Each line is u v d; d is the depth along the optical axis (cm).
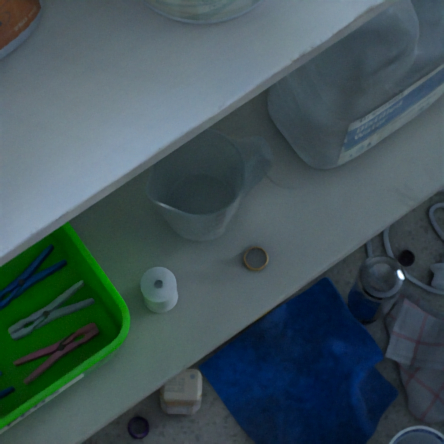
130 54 68.4
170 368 104.2
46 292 105.3
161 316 105.3
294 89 97.7
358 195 108.2
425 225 161.6
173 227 107.3
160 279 101.7
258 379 155.7
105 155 66.9
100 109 67.5
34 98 67.6
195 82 68.0
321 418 154.5
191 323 105.2
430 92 104.7
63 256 106.1
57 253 106.1
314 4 69.3
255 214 107.7
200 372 156.3
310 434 153.9
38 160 66.7
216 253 106.7
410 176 108.7
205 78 68.1
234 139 109.4
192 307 105.5
